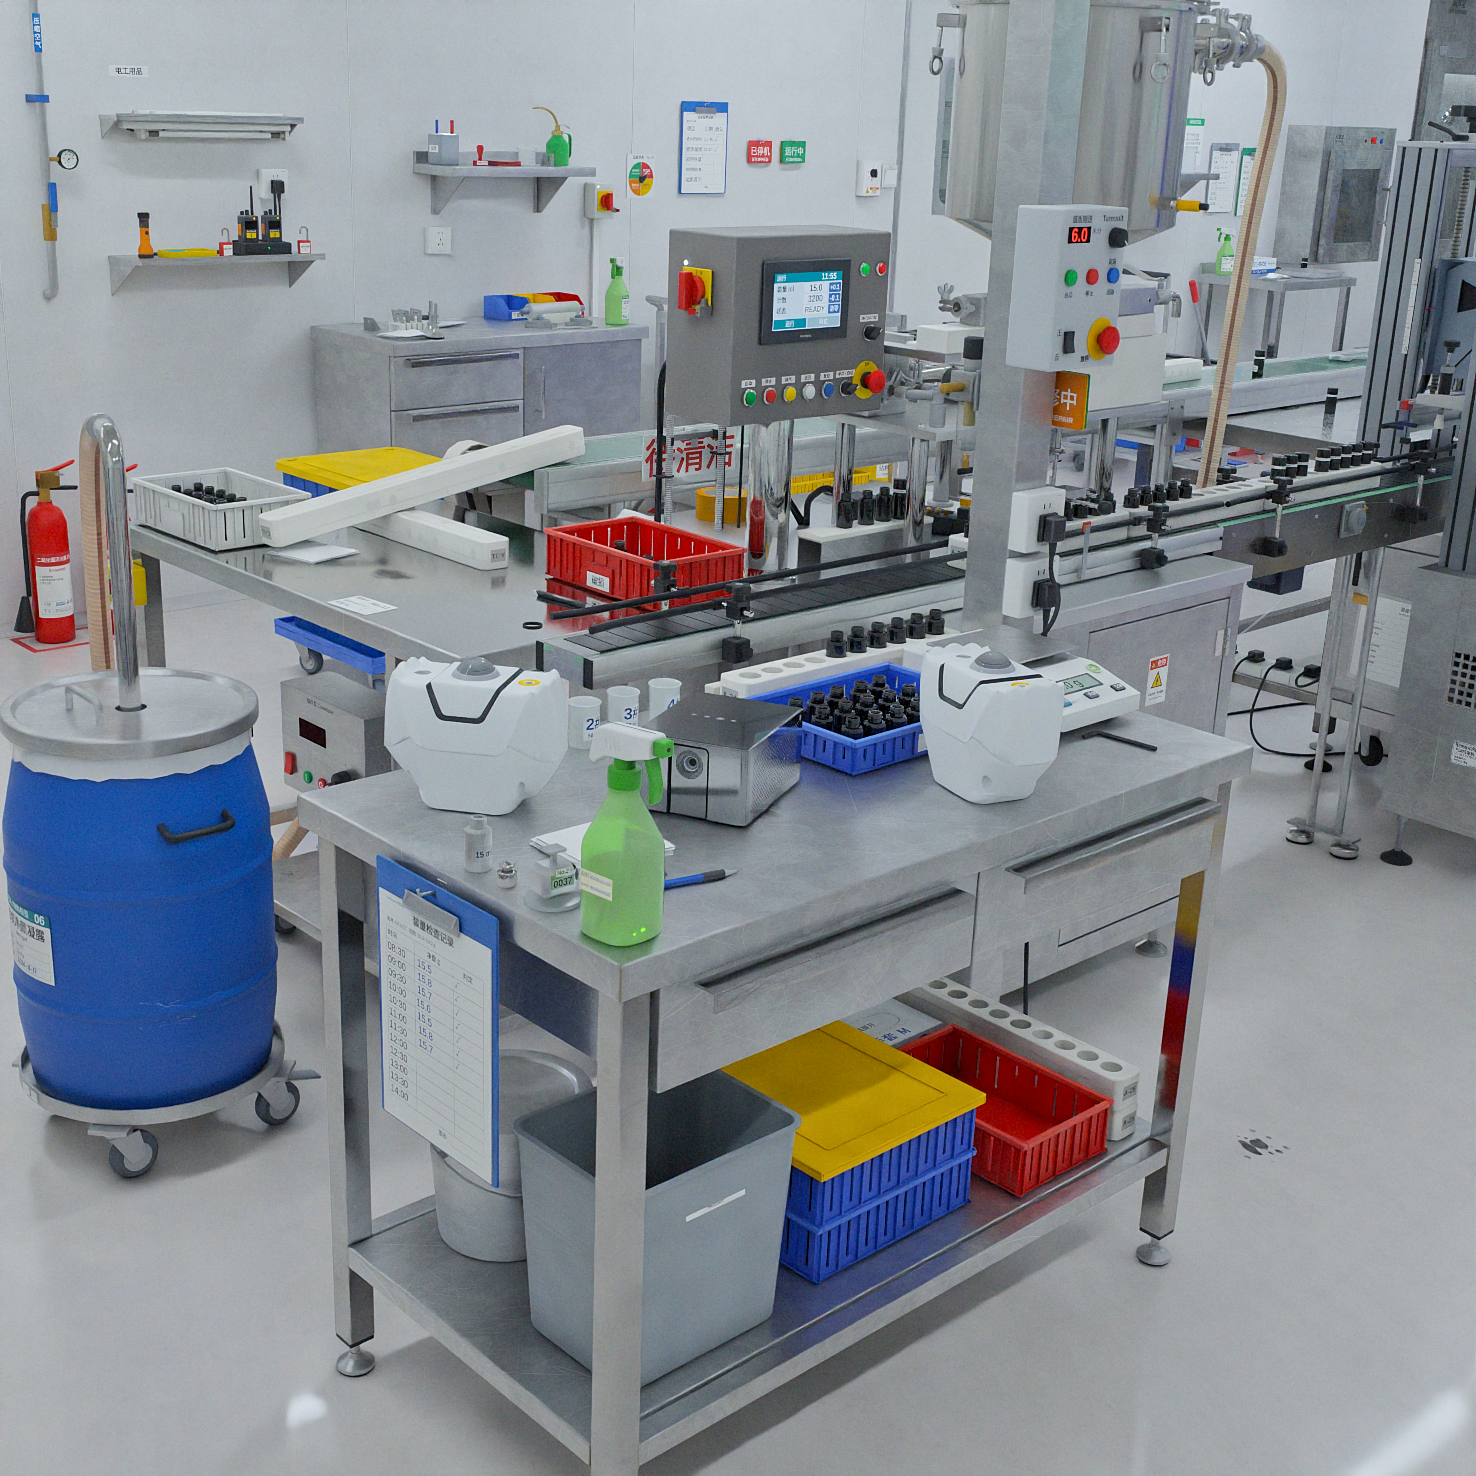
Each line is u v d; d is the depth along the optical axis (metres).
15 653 5.506
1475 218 4.774
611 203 6.666
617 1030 1.914
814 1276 2.393
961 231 8.160
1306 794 4.779
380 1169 2.985
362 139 6.059
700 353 3.115
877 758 2.417
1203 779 2.512
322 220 6.037
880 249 3.231
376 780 2.326
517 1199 2.370
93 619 3.145
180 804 2.769
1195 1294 2.751
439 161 6.134
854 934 2.075
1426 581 4.159
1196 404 5.088
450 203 6.338
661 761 2.232
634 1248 2.009
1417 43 10.087
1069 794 2.370
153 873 2.763
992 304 2.785
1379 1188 3.041
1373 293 10.438
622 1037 1.913
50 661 5.445
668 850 2.131
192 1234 2.800
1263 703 5.497
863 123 7.518
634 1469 2.105
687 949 1.920
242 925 2.890
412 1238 2.461
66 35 5.354
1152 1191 2.788
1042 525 2.823
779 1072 2.566
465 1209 2.397
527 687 2.199
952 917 2.168
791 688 2.587
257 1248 2.772
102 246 5.579
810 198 7.429
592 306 6.829
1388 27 9.861
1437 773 4.227
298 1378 2.500
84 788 2.732
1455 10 10.340
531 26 6.373
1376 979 3.774
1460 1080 3.391
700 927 1.955
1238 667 5.246
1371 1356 2.629
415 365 5.792
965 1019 2.920
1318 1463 2.417
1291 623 6.365
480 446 3.928
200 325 5.851
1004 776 2.280
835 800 2.320
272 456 6.134
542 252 6.640
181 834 2.749
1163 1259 2.815
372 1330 2.508
